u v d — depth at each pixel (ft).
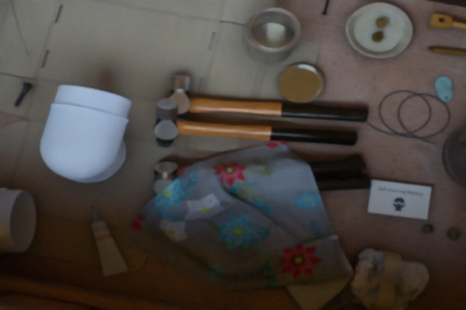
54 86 3.544
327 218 3.461
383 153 3.512
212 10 3.599
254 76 3.554
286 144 3.506
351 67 3.571
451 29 3.599
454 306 3.412
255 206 3.420
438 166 3.504
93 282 3.423
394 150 3.514
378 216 3.470
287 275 3.391
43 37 3.579
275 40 3.565
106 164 3.154
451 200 3.481
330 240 3.415
